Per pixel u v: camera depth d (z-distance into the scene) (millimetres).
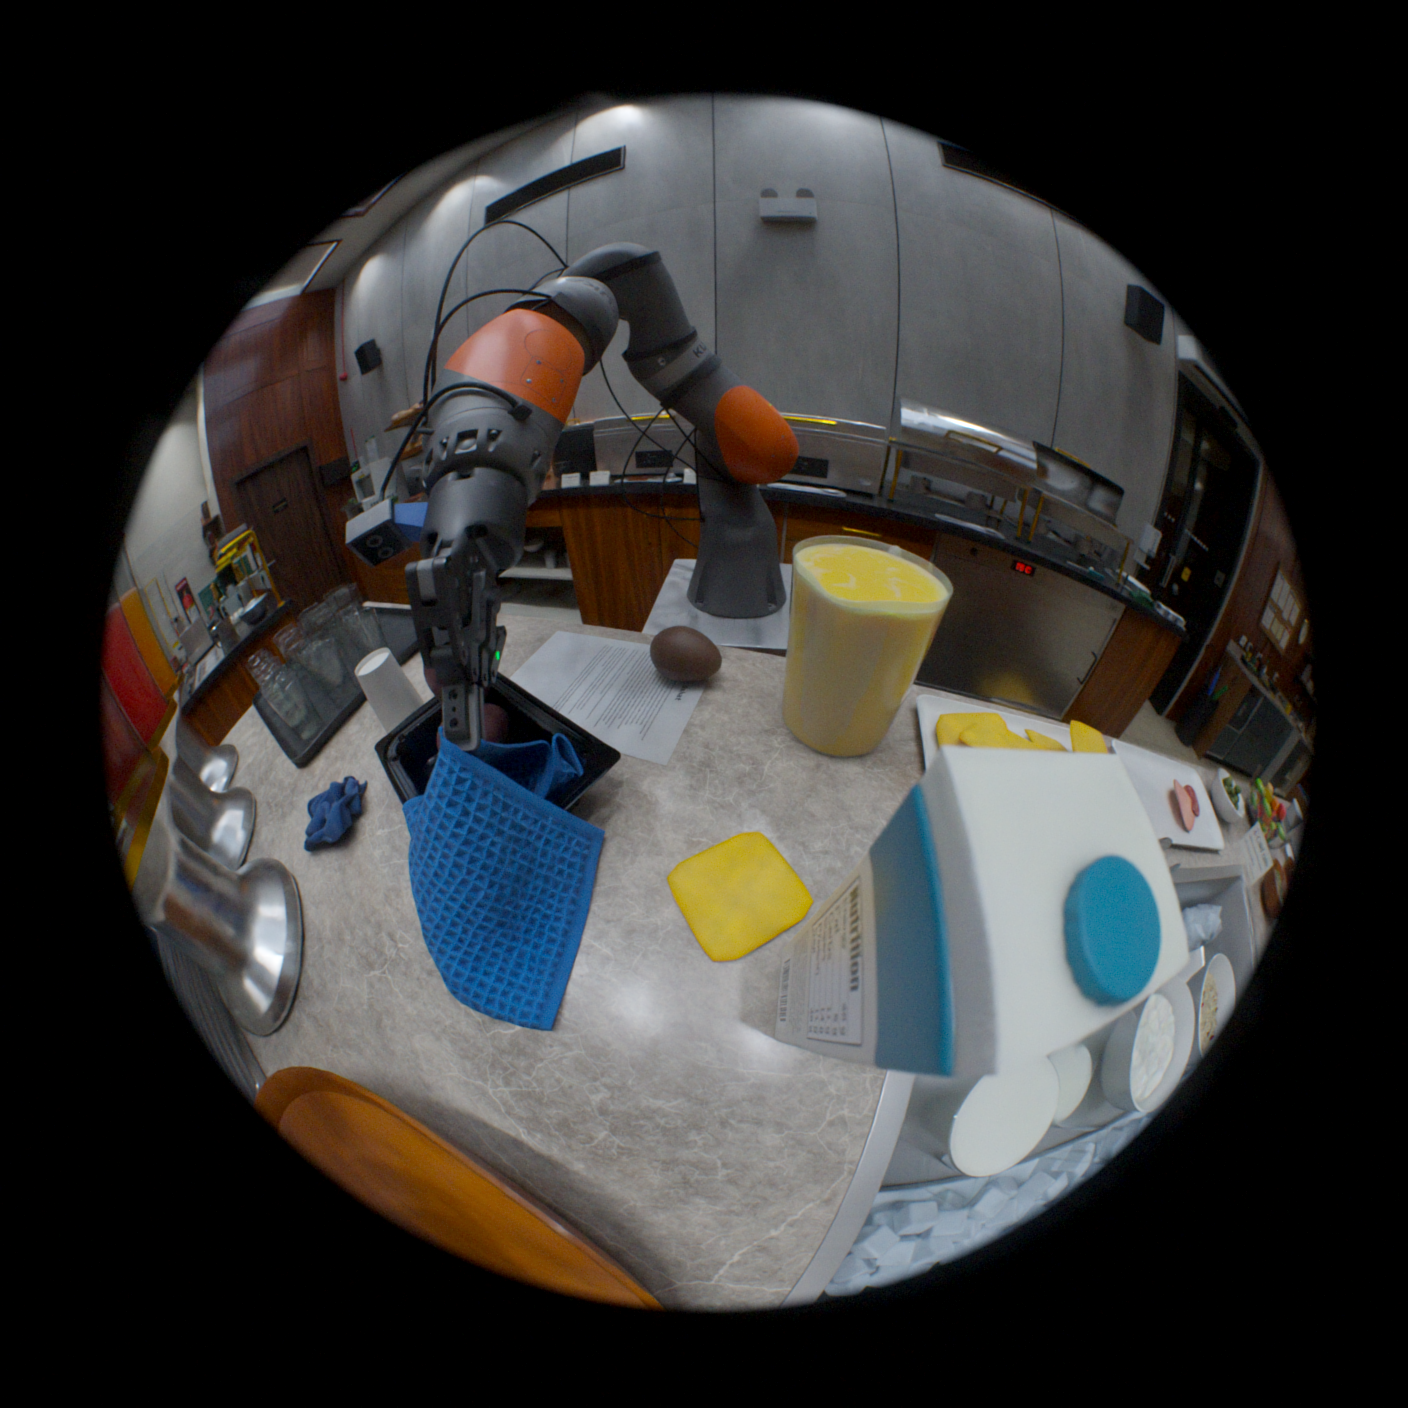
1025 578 1087
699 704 389
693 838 278
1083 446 967
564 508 1540
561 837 236
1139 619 889
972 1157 62
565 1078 141
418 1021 145
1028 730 325
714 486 699
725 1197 79
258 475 1277
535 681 418
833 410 1463
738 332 1290
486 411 167
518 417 181
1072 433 960
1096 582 909
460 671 178
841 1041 78
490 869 186
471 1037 149
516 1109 116
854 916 99
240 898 111
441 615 155
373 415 1912
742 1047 164
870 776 317
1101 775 59
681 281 1112
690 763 333
